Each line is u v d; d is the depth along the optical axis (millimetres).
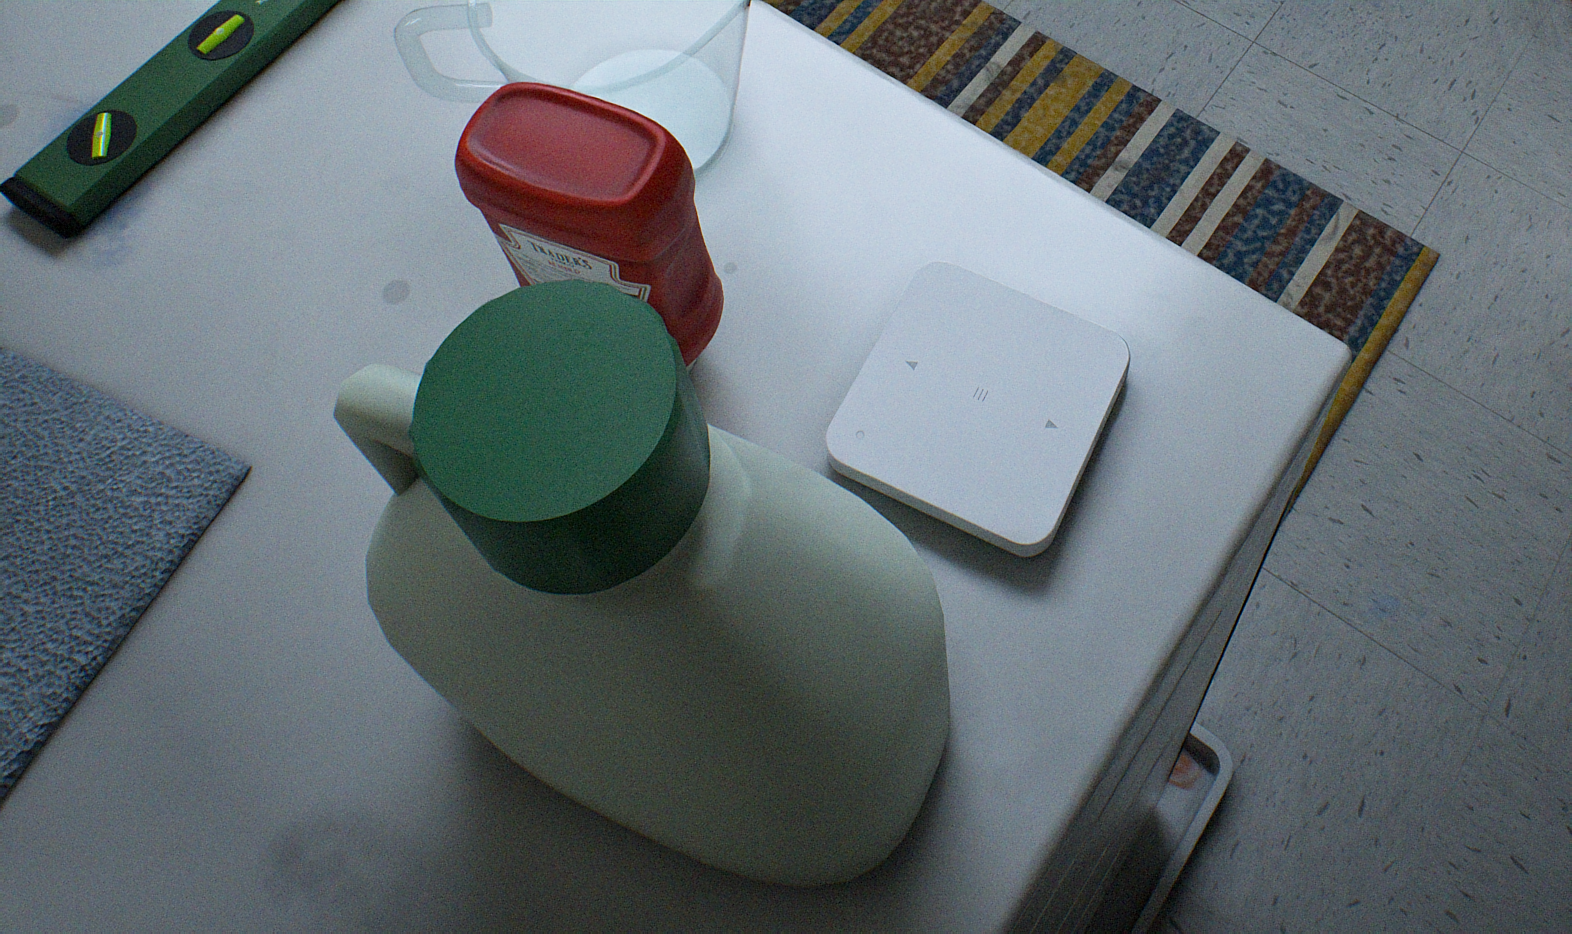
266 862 548
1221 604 717
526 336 381
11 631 589
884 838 521
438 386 372
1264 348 681
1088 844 708
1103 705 588
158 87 730
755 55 773
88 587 600
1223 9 2064
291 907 540
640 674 418
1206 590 617
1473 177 1911
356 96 751
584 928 538
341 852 550
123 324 674
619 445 364
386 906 541
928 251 707
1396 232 1854
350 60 764
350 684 585
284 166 725
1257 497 641
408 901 542
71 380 652
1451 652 1560
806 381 666
